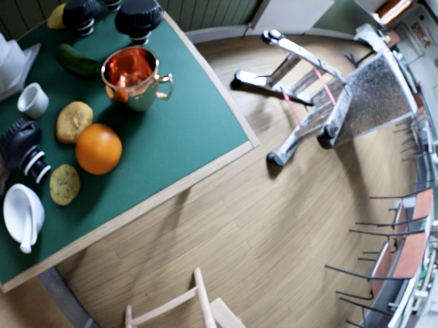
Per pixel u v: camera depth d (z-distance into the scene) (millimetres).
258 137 1186
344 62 1984
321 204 1235
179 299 679
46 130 241
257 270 995
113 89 207
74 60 241
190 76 347
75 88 273
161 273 849
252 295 949
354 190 1401
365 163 1555
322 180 1283
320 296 1077
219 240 977
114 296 735
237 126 350
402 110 686
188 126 323
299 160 1249
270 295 978
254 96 1255
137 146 290
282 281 1022
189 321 812
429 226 789
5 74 165
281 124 1270
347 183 1381
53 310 400
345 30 2060
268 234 1064
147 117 305
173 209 947
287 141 1158
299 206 1170
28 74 231
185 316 815
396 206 1666
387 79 715
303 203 1185
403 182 1984
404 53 2631
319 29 1788
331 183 1310
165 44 349
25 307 246
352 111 1100
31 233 164
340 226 1261
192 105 334
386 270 806
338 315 1091
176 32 366
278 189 1148
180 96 331
